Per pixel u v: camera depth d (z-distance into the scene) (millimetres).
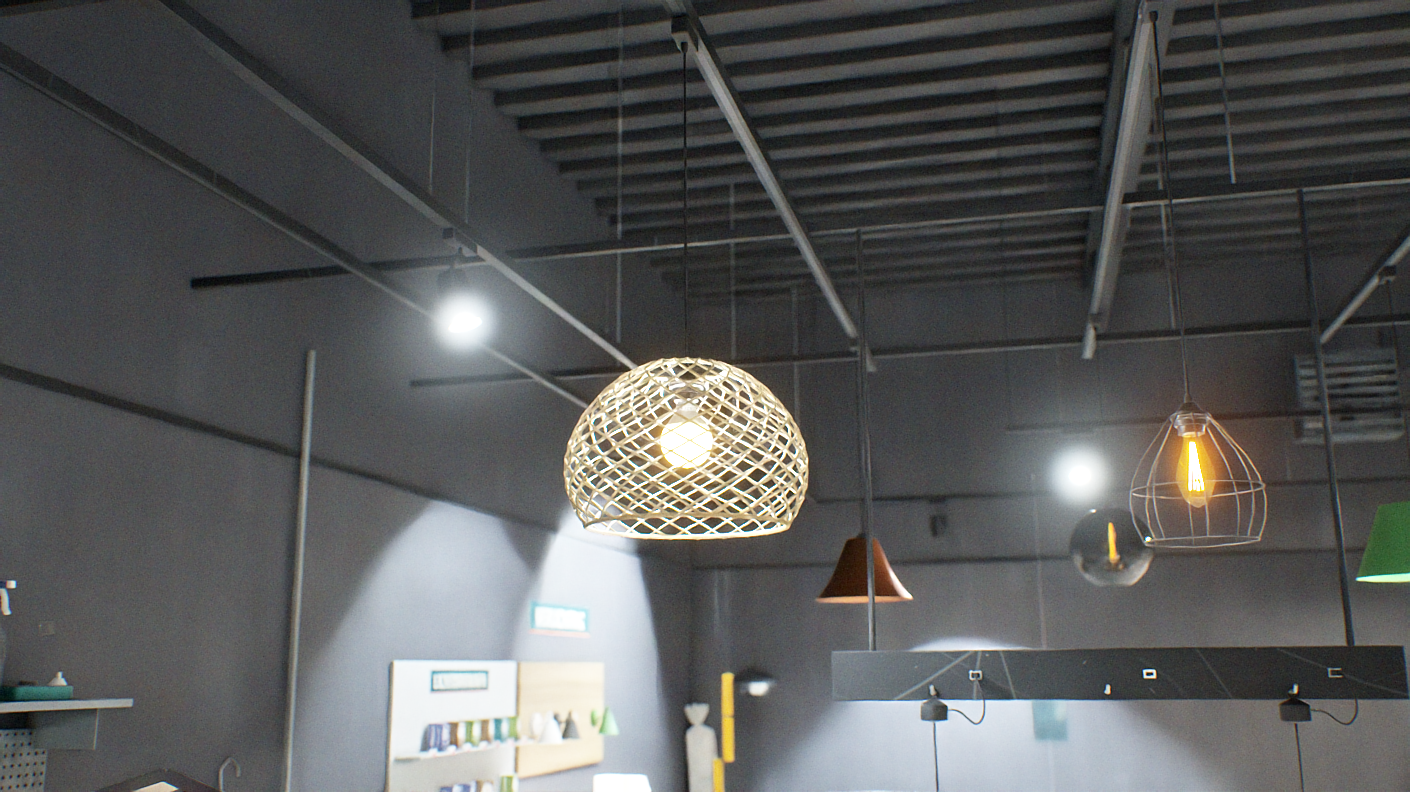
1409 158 7229
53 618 3263
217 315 4013
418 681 5141
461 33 5743
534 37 5657
